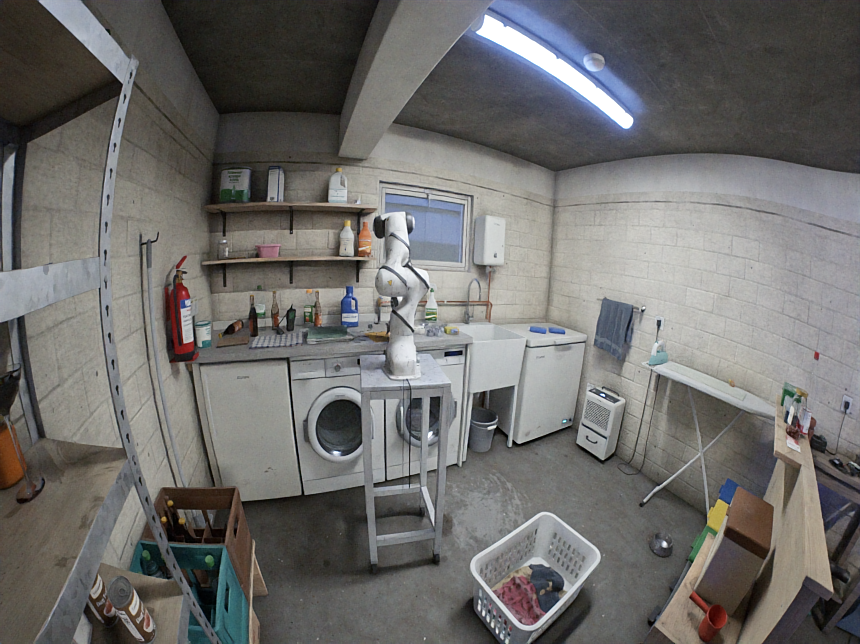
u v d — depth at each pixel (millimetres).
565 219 2837
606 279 2436
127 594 212
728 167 1211
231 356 1400
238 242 1806
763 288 1090
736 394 1187
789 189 721
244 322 1917
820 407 574
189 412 1289
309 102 1676
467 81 1479
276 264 1963
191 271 1382
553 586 1208
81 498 166
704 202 1475
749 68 418
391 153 2161
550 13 825
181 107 912
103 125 341
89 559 119
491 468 2268
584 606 1127
